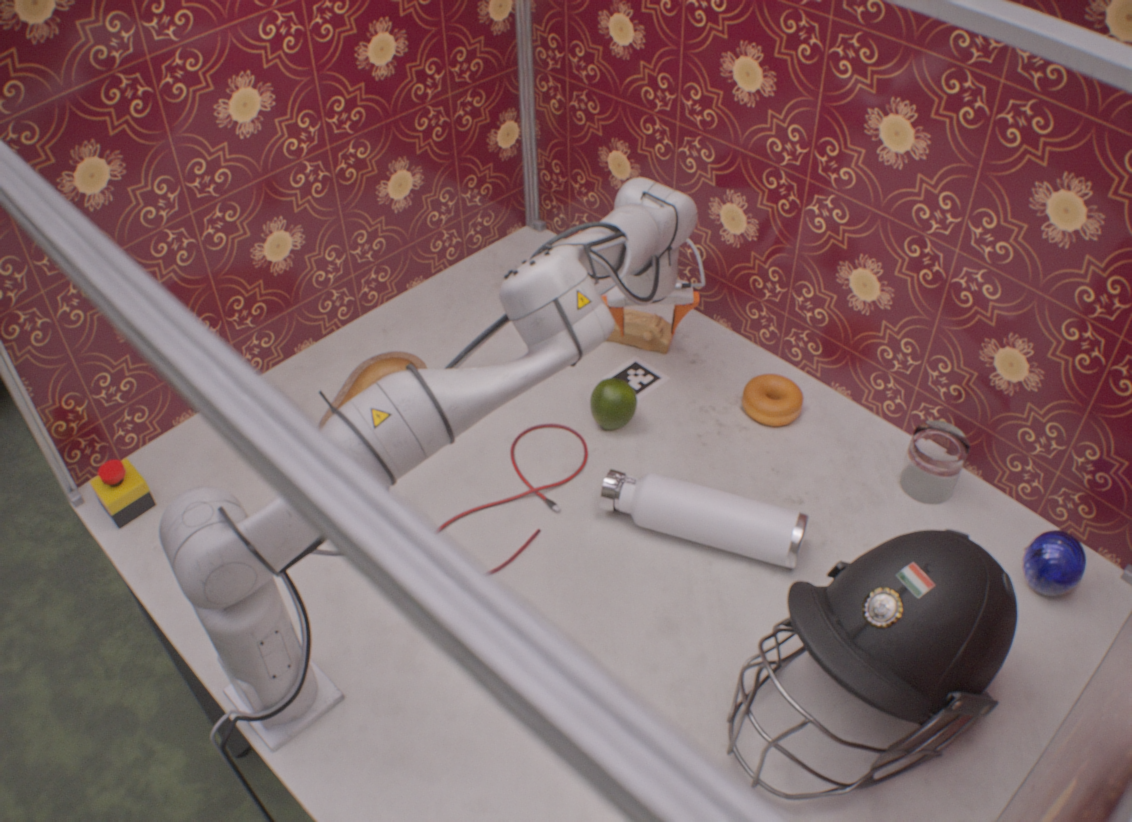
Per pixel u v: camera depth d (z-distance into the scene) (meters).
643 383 1.490
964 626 0.905
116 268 0.371
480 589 0.256
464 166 1.604
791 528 1.194
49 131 1.051
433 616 0.253
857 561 0.988
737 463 1.371
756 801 0.213
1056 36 0.491
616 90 1.450
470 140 1.579
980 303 1.178
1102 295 1.034
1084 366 1.106
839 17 1.090
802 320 1.441
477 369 0.941
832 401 1.454
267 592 0.971
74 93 1.048
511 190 1.721
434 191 1.588
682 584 1.231
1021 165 1.024
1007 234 1.091
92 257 0.385
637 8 1.318
